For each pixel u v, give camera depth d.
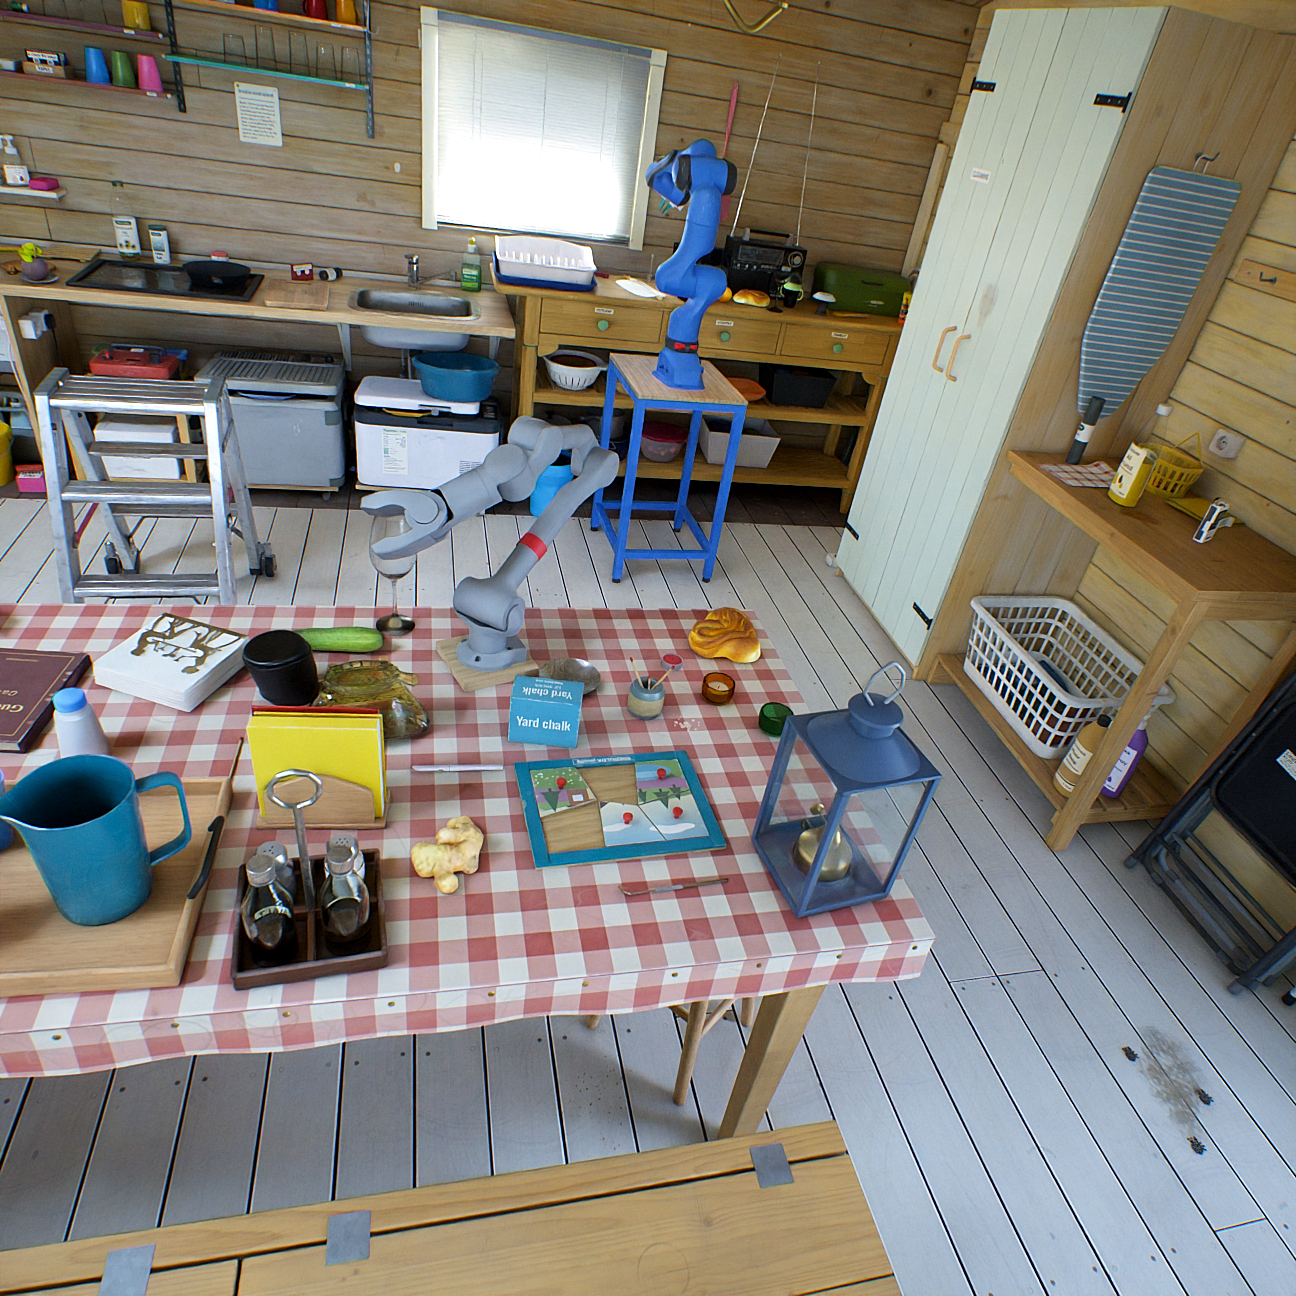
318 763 1.124
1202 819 2.418
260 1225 1.039
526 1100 1.665
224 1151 1.506
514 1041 1.761
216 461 2.322
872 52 3.504
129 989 0.948
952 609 2.948
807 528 4.040
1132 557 2.184
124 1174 1.452
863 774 1.061
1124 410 2.625
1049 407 2.560
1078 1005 2.042
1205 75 2.096
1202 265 2.353
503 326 3.276
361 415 3.316
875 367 3.817
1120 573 2.831
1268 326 2.313
